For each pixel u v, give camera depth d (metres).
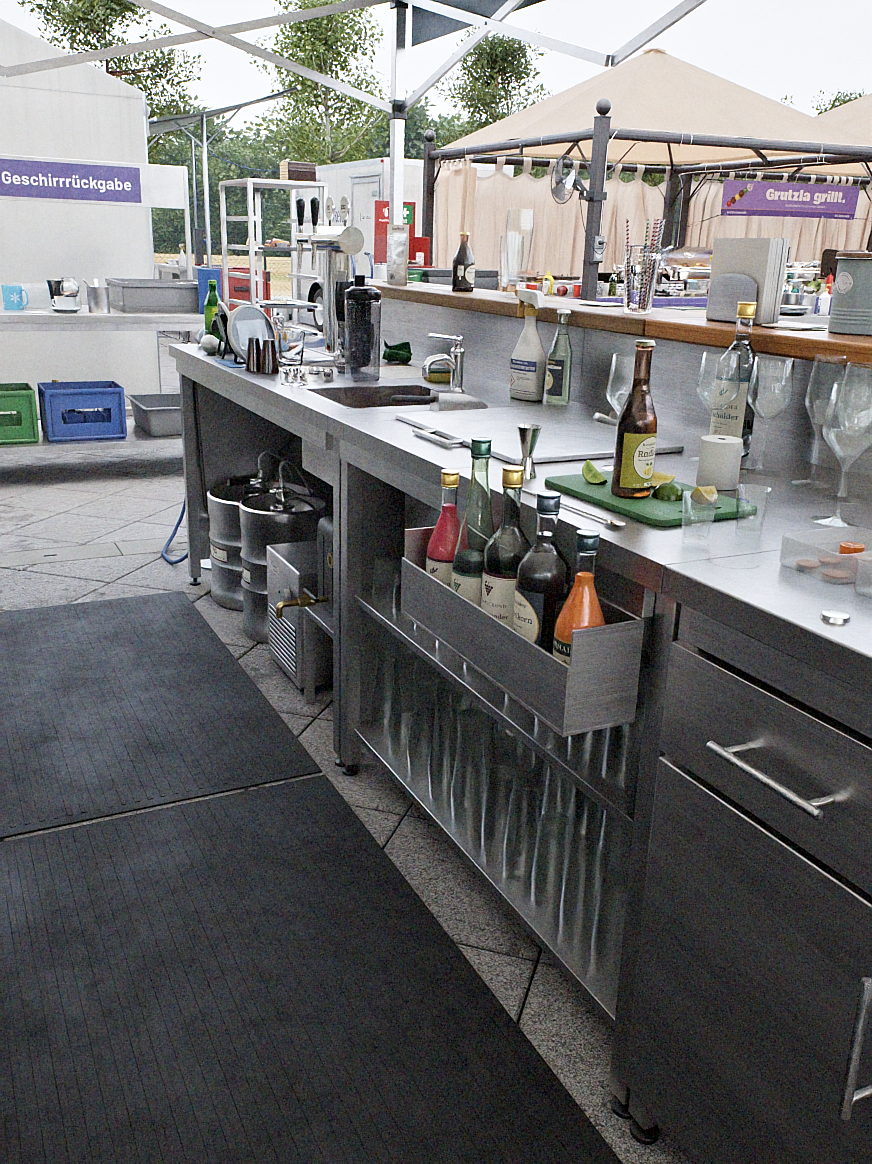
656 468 1.865
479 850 2.052
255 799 2.455
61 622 3.522
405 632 2.211
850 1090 1.082
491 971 1.911
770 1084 1.254
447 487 1.696
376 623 2.523
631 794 1.586
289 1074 1.659
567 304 2.696
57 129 6.768
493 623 1.504
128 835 2.297
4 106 6.607
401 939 1.979
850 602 1.181
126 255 7.165
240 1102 1.605
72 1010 1.785
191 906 2.062
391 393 2.832
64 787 2.485
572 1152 1.535
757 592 1.206
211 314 3.479
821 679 1.104
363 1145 1.536
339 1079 1.654
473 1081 1.657
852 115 10.485
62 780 2.516
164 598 3.784
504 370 2.924
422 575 1.709
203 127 10.729
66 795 2.450
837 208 12.581
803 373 1.943
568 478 1.715
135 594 3.833
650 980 1.453
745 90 9.159
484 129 9.934
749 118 8.710
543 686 1.396
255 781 2.535
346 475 2.342
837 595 1.204
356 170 13.285
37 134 6.725
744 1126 1.307
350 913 2.050
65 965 1.892
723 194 11.807
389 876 2.171
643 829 1.457
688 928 1.361
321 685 3.044
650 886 1.427
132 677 3.103
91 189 5.628
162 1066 1.669
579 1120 1.592
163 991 1.833
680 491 1.585
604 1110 1.618
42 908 2.045
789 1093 1.226
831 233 12.806
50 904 2.059
